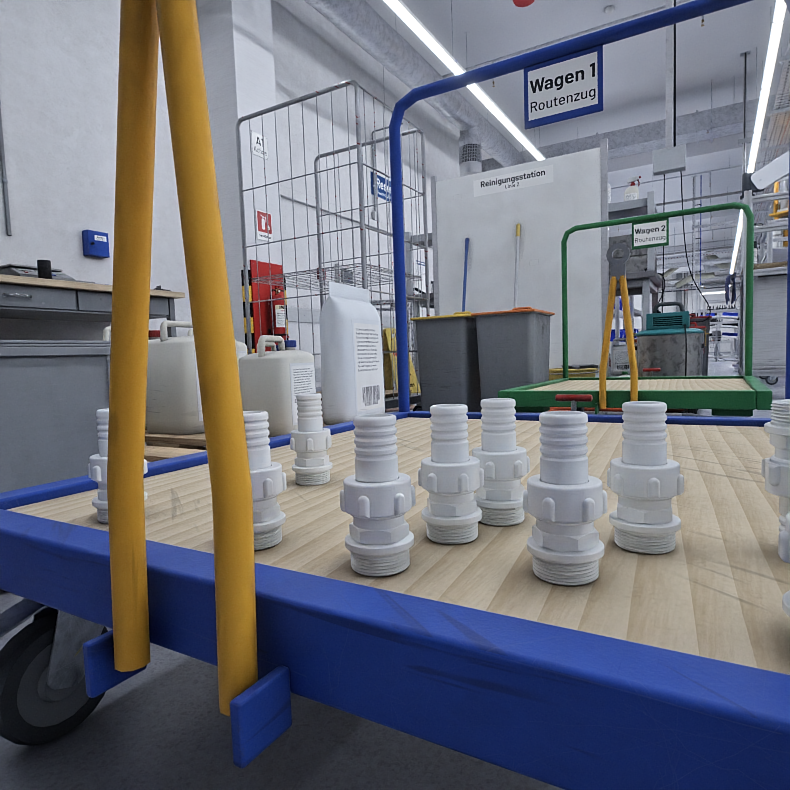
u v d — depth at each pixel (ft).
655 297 14.077
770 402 5.327
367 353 6.894
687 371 10.177
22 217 12.269
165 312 12.711
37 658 1.819
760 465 2.228
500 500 1.561
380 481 1.232
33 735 1.803
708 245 71.871
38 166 12.550
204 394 0.986
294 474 2.383
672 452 2.573
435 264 14.495
